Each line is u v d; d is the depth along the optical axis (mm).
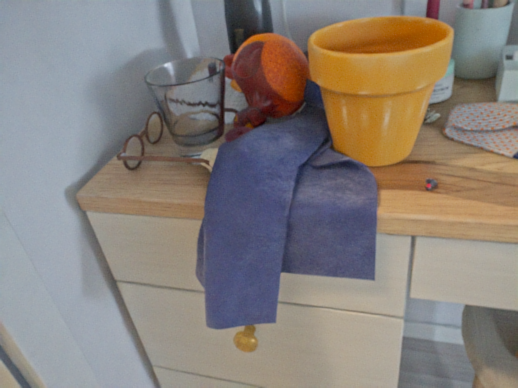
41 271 499
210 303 465
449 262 425
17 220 463
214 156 476
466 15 596
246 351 555
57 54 504
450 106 572
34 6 469
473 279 429
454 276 433
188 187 493
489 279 423
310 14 771
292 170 459
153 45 703
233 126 610
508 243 395
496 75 613
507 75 521
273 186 443
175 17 767
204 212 454
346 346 543
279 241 452
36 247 490
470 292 439
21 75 457
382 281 464
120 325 656
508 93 532
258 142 467
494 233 387
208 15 823
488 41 598
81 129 550
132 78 651
